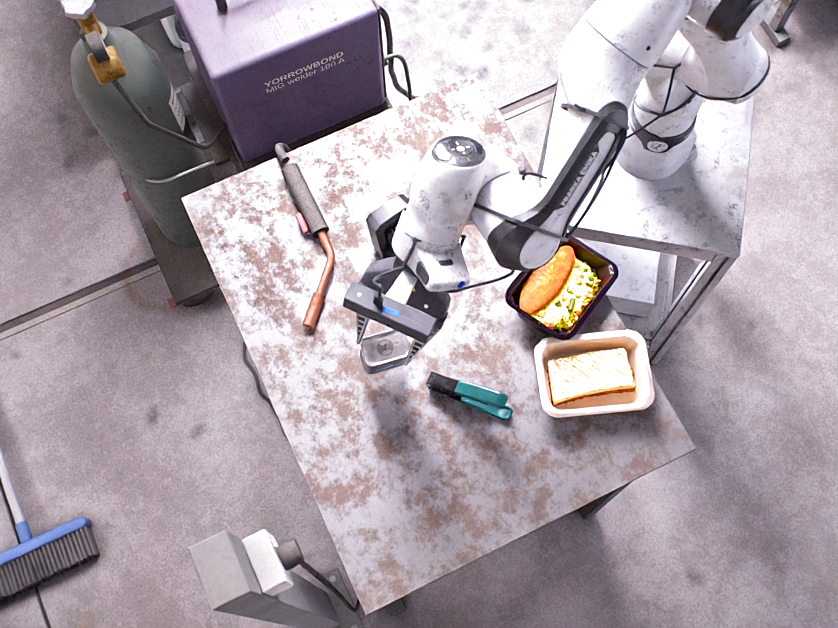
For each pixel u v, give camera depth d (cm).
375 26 195.2
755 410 251.8
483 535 158.5
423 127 183.5
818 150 276.7
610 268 170.4
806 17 291.5
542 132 279.1
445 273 133.7
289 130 214.6
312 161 181.3
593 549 240.5
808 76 284.8
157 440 250.1
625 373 164.1
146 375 255.9
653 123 175.1
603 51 123.1
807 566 238.8
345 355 168.8
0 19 292.9
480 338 169.7
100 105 190.4
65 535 237.8
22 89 284.8
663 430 164.1
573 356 165.1
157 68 193.9
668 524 242.4
